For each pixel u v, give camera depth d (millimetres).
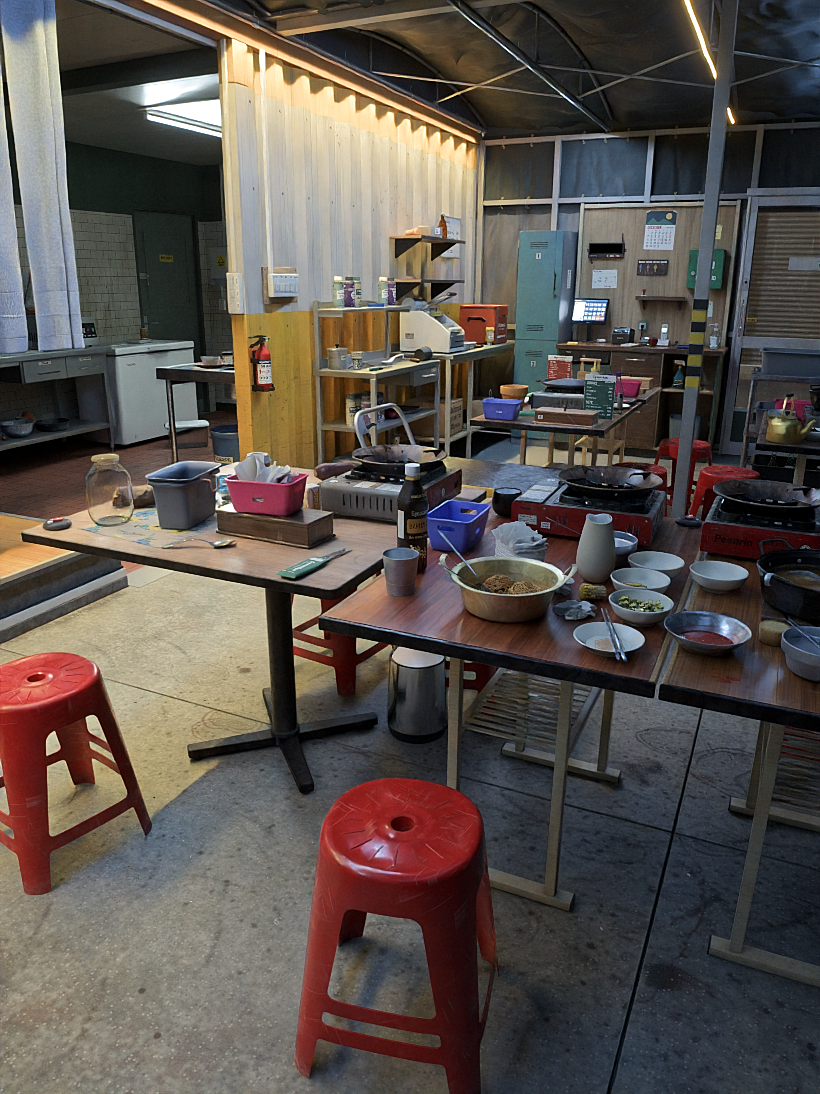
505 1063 1446
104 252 7156
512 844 2034
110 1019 1527
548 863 1798
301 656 2831
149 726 2569
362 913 1707
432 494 2163
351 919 1705
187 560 1827
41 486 5603
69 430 6333
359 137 5182
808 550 1702
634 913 1804
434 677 2420
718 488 2017
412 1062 1448
